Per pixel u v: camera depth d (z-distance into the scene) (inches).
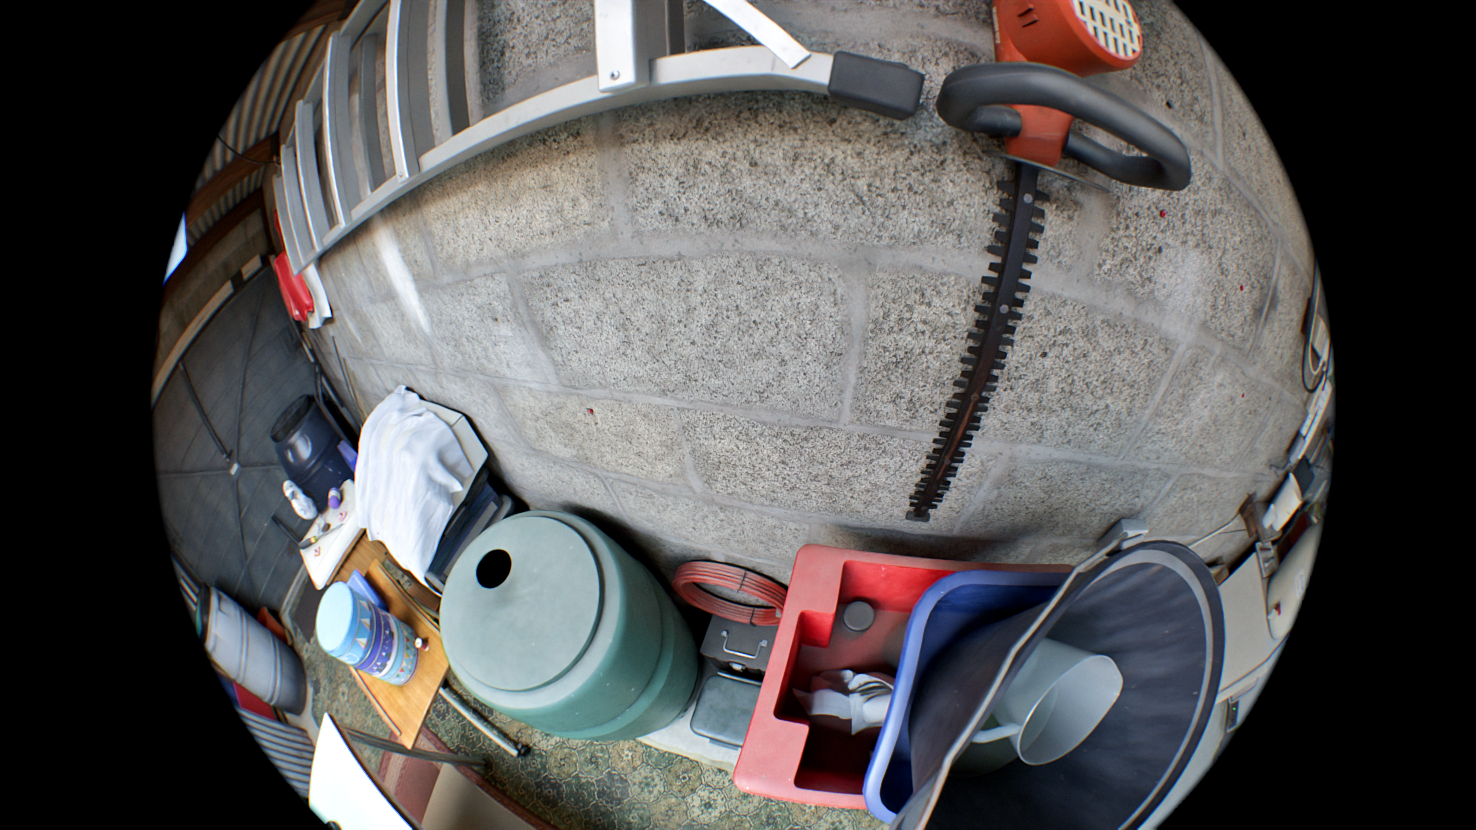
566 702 17.71
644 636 24.77
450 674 37.99
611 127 11.11
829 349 15.53
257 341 31.82
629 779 29.87
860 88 5.20
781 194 11.74
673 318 16.74
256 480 32.07
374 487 26.04
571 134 11.56
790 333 15.56
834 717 16.39
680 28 6.84
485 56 8.62
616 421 23.22
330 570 23.37
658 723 28.33
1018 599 12.45
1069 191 7.80
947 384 14.75
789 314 14.97
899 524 22.19
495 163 12.92
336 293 26.92
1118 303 9.22
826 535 25.36
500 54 8.65
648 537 34.80
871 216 11.34
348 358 38.99
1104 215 7.55
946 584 11.87
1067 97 3.06
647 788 28.98
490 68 9.16
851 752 14.36
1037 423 14.28
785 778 10.16
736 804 27.39
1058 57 3.34
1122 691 5.49
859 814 24.15
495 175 13.40
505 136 8.30
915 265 11.95
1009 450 15.78
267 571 29.11
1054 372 12.41
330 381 60.98
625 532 35.89
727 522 27.86
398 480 25.27
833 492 21.74
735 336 16.46
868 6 6.12
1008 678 4.78
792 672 18.80
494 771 26.17
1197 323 7.19
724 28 7.75
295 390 48.62
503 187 13.82
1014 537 20.04
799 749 11.26
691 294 15.63
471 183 13.87
